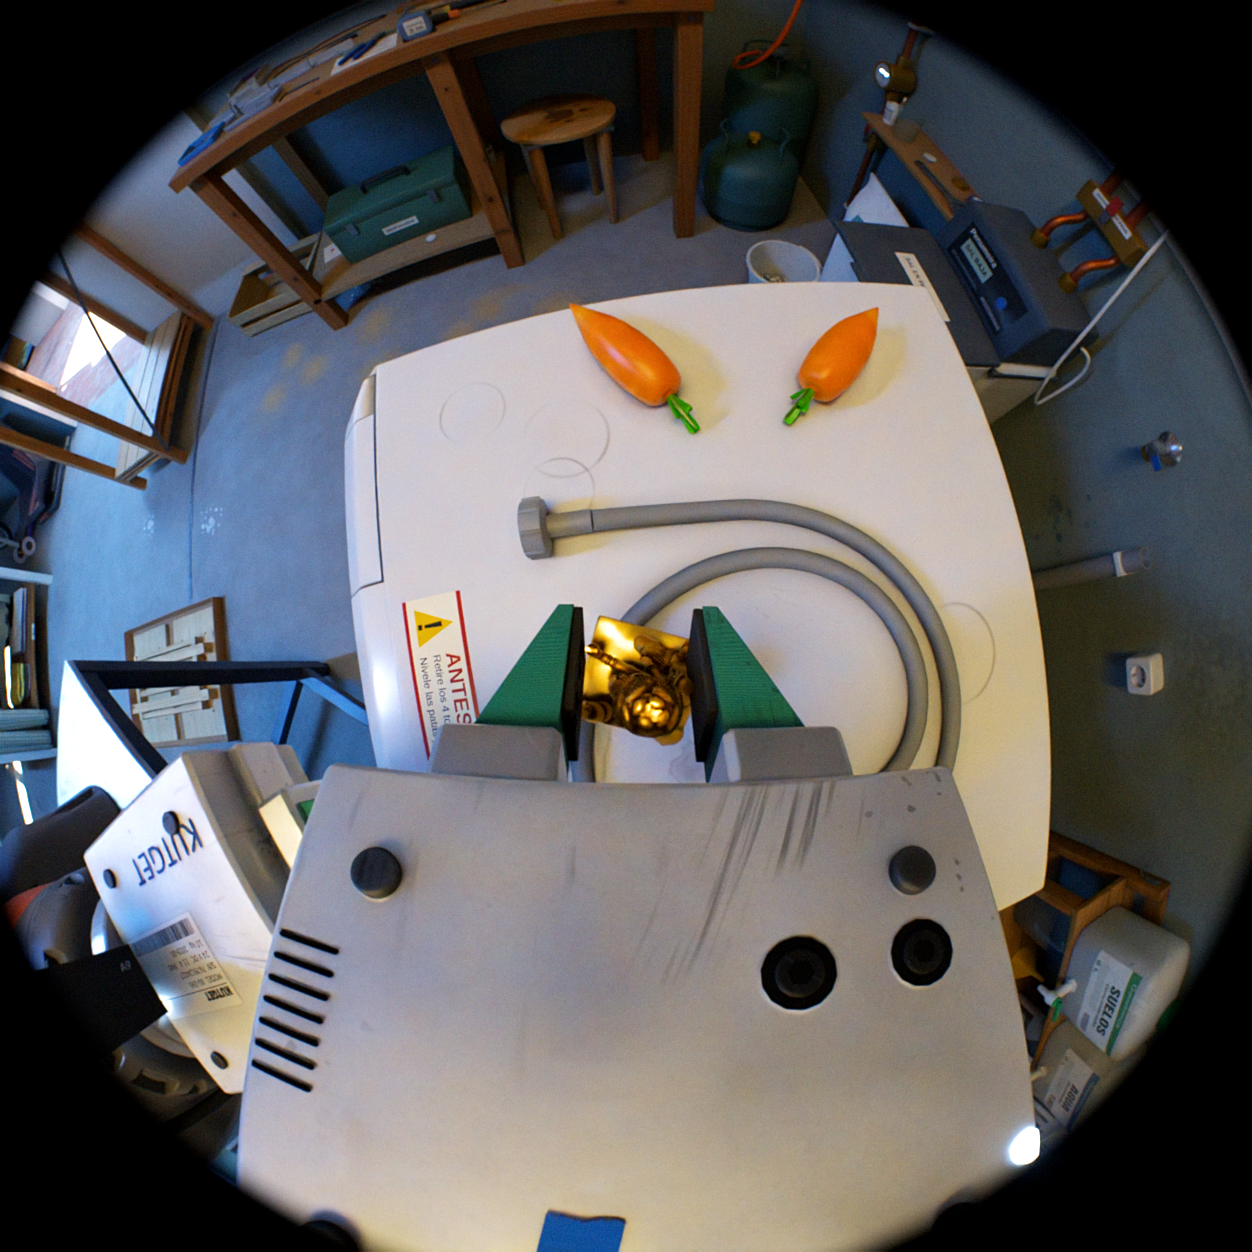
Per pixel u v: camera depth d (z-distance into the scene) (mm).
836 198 1114
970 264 544
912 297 348
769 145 948
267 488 1307
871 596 326
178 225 841
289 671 1068
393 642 363
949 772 58
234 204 653
